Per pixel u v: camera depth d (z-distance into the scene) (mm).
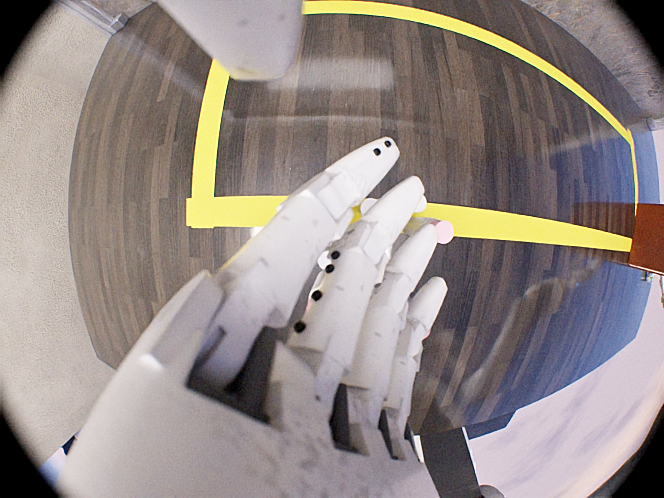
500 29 141
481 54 153
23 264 190
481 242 184
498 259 185
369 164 62
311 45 162
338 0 150
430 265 189
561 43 126
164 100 173
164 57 163
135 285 206
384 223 68
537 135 163
